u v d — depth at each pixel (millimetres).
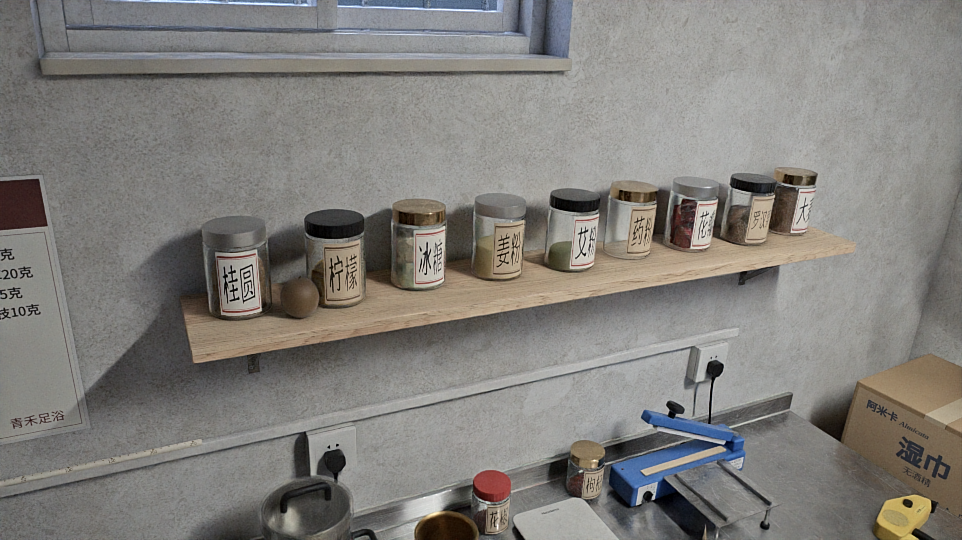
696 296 1579
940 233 1926
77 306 1012
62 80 907
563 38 1228
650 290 1509
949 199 1888
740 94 1427
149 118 967
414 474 1400
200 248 1060
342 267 1024
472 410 1408
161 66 938
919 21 1588
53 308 994
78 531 1131
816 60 1487
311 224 1008
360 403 1284
